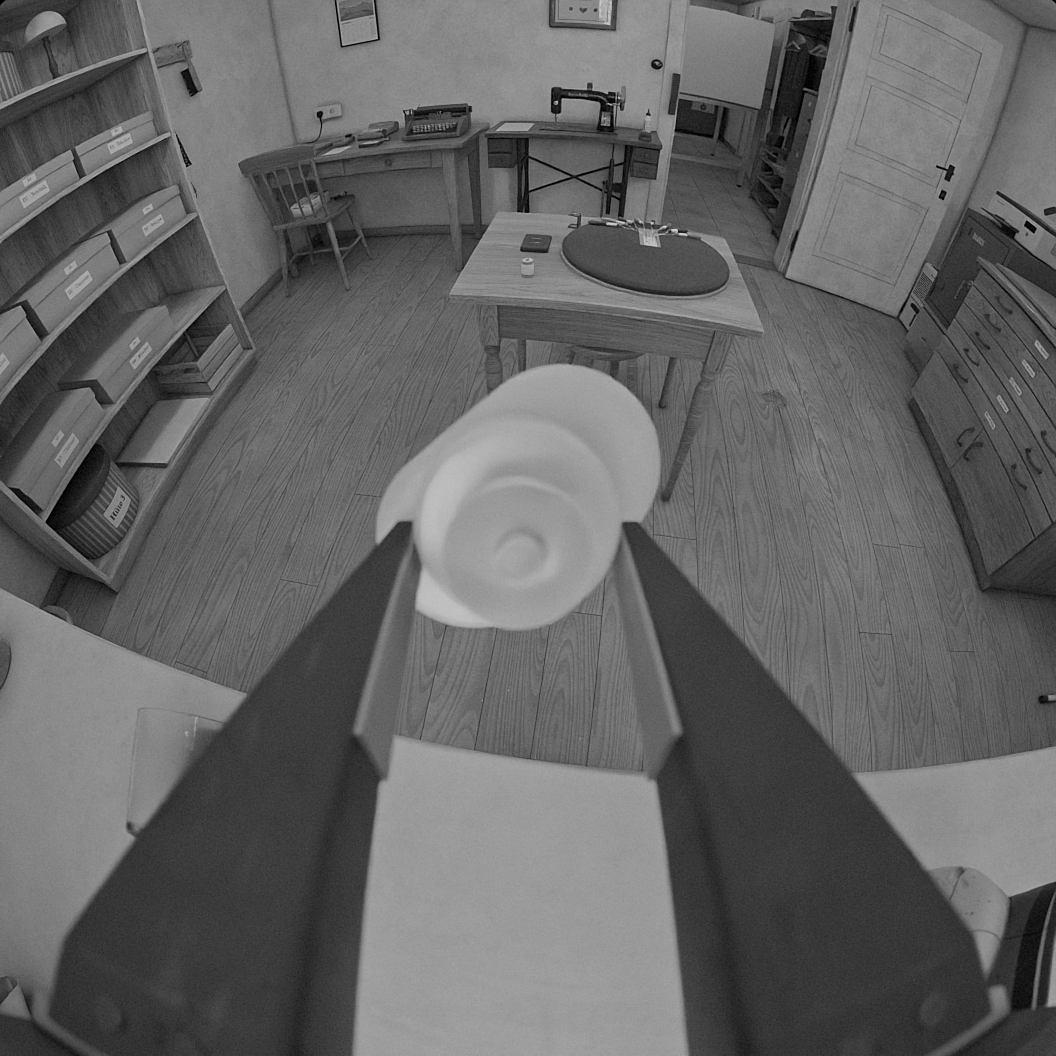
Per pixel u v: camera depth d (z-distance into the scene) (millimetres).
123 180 1109
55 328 885
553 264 1042
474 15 1504
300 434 1703
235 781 51
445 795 280
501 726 1147
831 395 1861
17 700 281
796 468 1613
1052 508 942
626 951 222
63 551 1077
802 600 1324
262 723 60
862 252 2131
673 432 1695
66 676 302
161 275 1527
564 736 1133
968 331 1335
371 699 67
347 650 73
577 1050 182
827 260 2274
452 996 204
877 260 2125
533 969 216
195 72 1141
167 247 1409
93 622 1251
